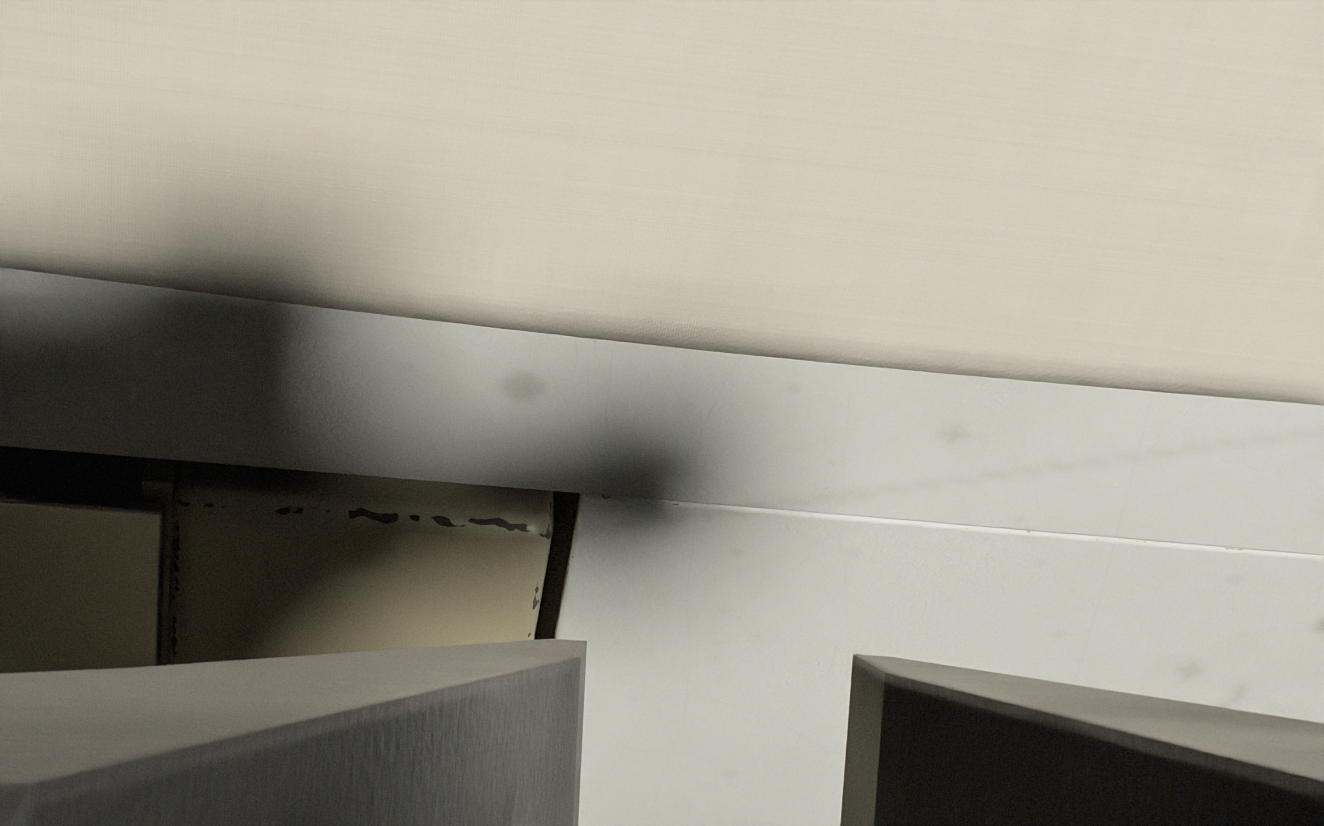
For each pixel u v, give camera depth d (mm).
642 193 352
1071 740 86
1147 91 342
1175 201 355
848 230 357
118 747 59
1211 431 385
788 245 359
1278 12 334
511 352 372
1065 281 364
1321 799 67
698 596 408
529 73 339
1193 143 348
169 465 390
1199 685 424
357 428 382
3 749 57
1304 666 421
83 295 364
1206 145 348
